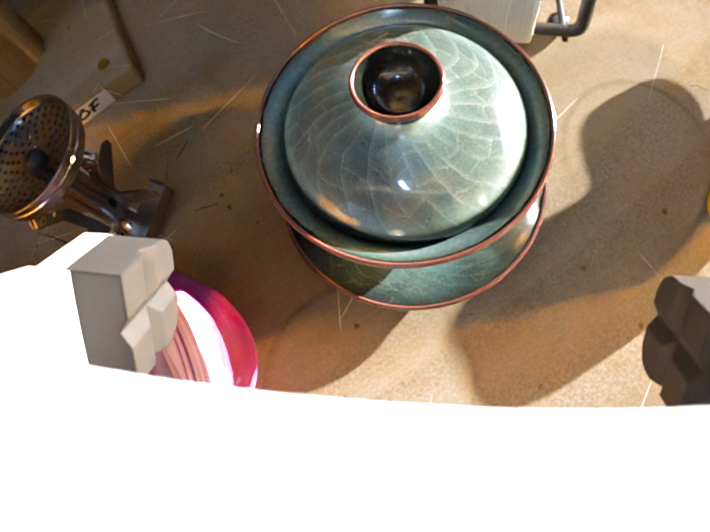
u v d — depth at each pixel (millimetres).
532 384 203
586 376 200
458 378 209
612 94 228
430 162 156
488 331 211
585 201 218
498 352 209
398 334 217
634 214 212
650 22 234
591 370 200
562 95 232
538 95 167
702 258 202
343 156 162
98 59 264
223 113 259
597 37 237
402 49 154
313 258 214
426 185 157
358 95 152
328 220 170
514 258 201
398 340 217
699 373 64
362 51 171
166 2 289
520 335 209
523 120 164
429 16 183
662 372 75
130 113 270
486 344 210
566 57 236
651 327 80
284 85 185
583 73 233
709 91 219
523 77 171
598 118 226
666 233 208
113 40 265
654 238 208
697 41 227
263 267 234
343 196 163
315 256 215
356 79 154
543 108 165
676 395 68
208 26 277
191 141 258
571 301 208
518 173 163
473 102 159
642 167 217
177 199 251
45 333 64
